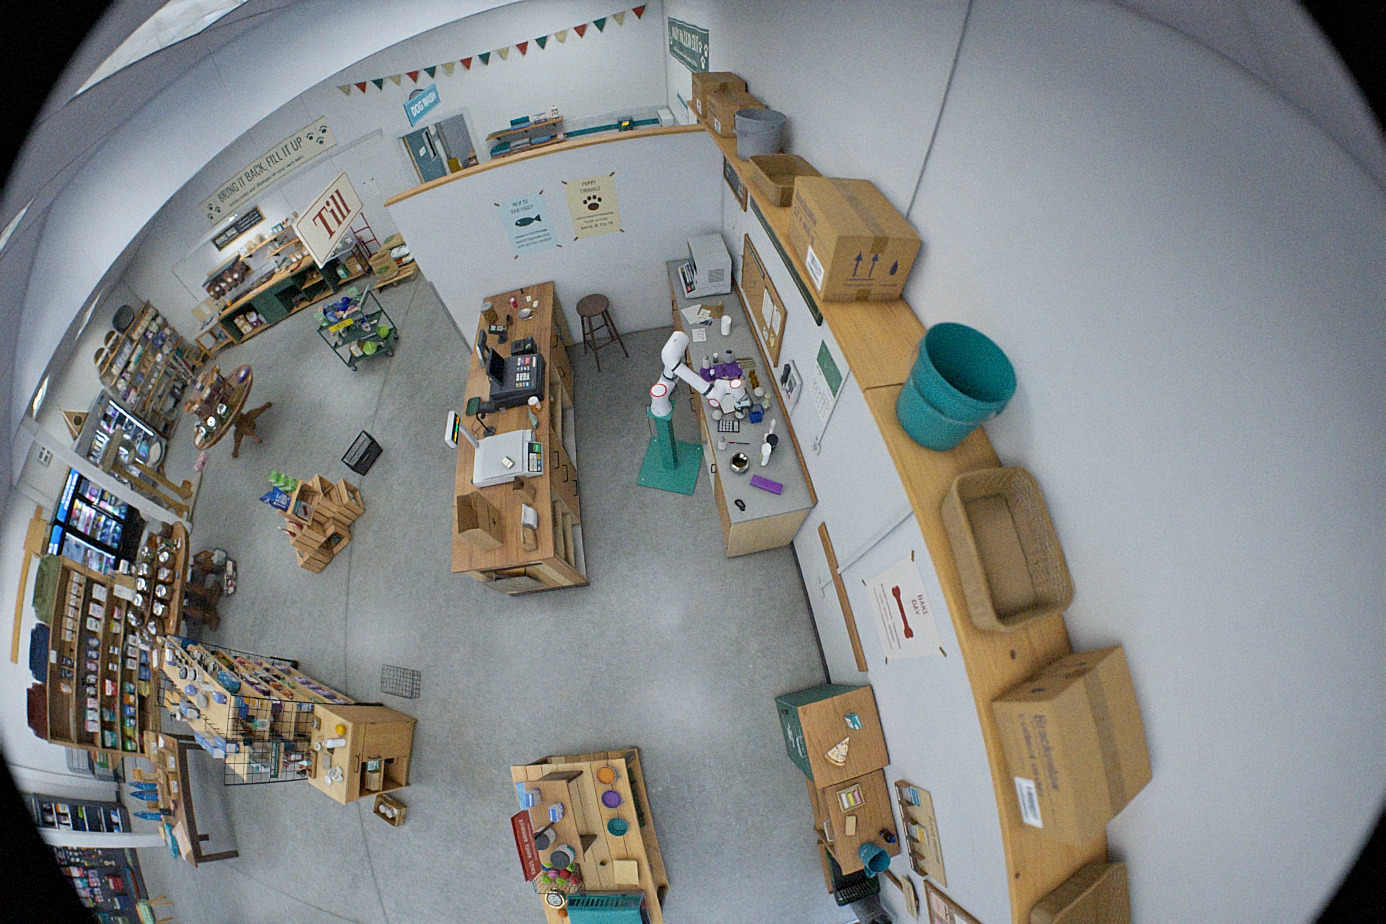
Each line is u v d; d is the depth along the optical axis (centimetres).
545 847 153.9
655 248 365.1
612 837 194.7
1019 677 72.1
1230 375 31.9
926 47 68.6
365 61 281.8
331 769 171.3
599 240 343.4
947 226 94.3
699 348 325.3
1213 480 37.8
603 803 204.4
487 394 306.1
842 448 206.9
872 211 108.9
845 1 85.4
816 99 133.7
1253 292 23.8
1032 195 62.9
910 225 110.2
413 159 460.8
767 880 220.0
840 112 122.0
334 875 179.3
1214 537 37.8
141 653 206.9
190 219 295.2
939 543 87.6
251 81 59.6
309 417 418.7
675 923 201.8
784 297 243.8
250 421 399.3
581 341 451.1
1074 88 39.3
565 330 427.7
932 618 142.0
